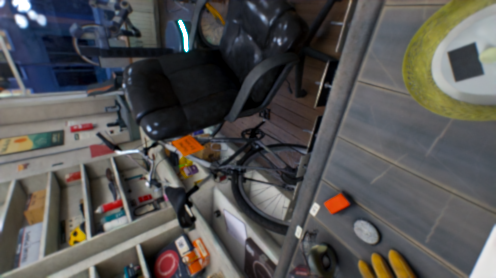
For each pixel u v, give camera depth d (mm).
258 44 1009
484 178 245
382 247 357
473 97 230
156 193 2333
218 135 2538
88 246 1538
